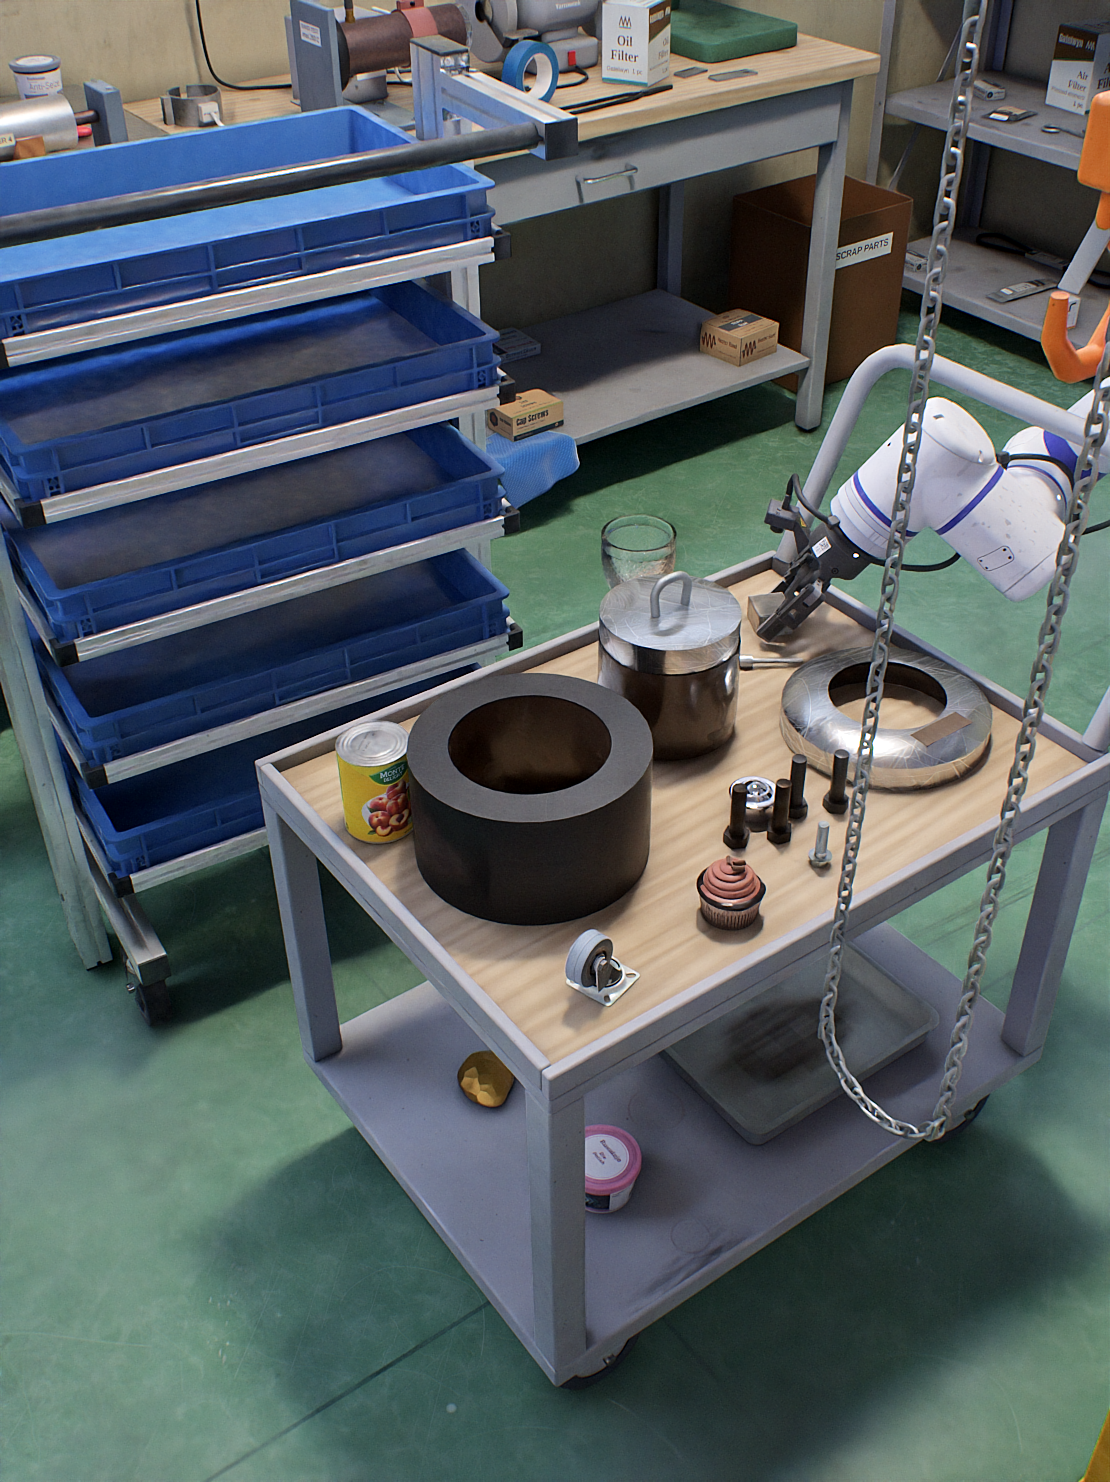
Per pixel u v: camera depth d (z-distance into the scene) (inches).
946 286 162.42
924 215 176.72
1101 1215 76.67
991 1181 78.37
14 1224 77.22
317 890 69.90
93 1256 75.68
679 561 127.62
